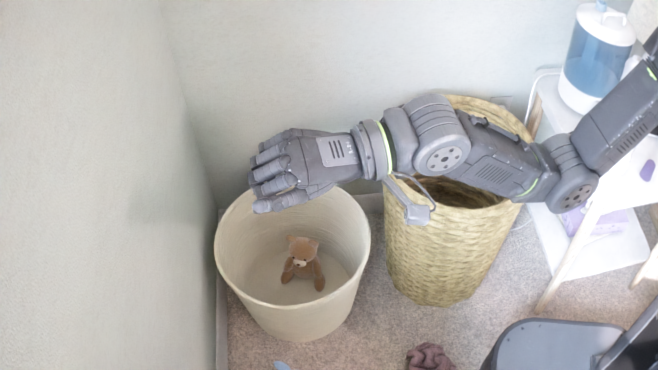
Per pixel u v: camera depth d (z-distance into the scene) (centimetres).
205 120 141.4
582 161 69.5
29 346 45.1
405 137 53.9
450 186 156.9
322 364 143.6
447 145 54.2
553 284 134.2
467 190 155.3
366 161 54.6
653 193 103.0
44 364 47.4
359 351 145.6
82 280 61.9
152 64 105.9
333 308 133.3
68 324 55.6
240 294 126.2
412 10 121.2
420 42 128.5
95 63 73.4
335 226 155.6
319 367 143.1
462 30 126.4
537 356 114.8
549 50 132.4
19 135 49.2
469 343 144.4
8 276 43.7
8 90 47.0
